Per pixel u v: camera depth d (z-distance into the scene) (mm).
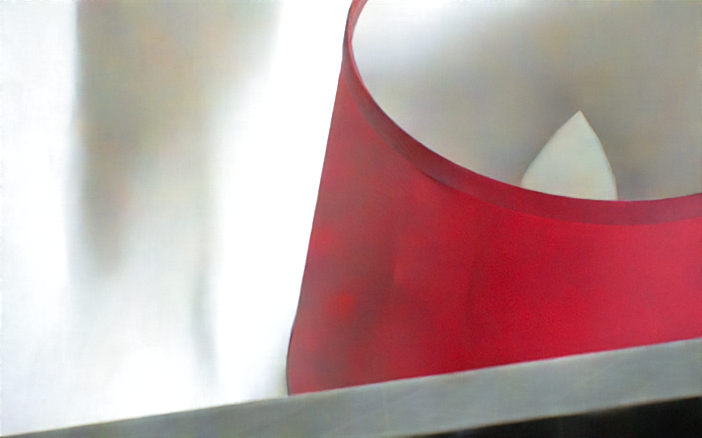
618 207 539
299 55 984
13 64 655
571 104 732
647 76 708
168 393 918
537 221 546
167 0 781
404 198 571
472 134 741
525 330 571
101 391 826
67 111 710
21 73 663
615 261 551
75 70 708
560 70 718
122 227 798
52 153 707
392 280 591
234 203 941
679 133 720
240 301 996
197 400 967
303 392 672
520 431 71
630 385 73
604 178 629
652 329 569
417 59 691
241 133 923
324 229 629
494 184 544
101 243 780
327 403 76
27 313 724
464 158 751
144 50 770
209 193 899
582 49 708
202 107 857
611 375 74
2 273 691
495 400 73
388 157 571
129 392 862
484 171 761
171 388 921
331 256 624
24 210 696
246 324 1018
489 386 75
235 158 924
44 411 767
